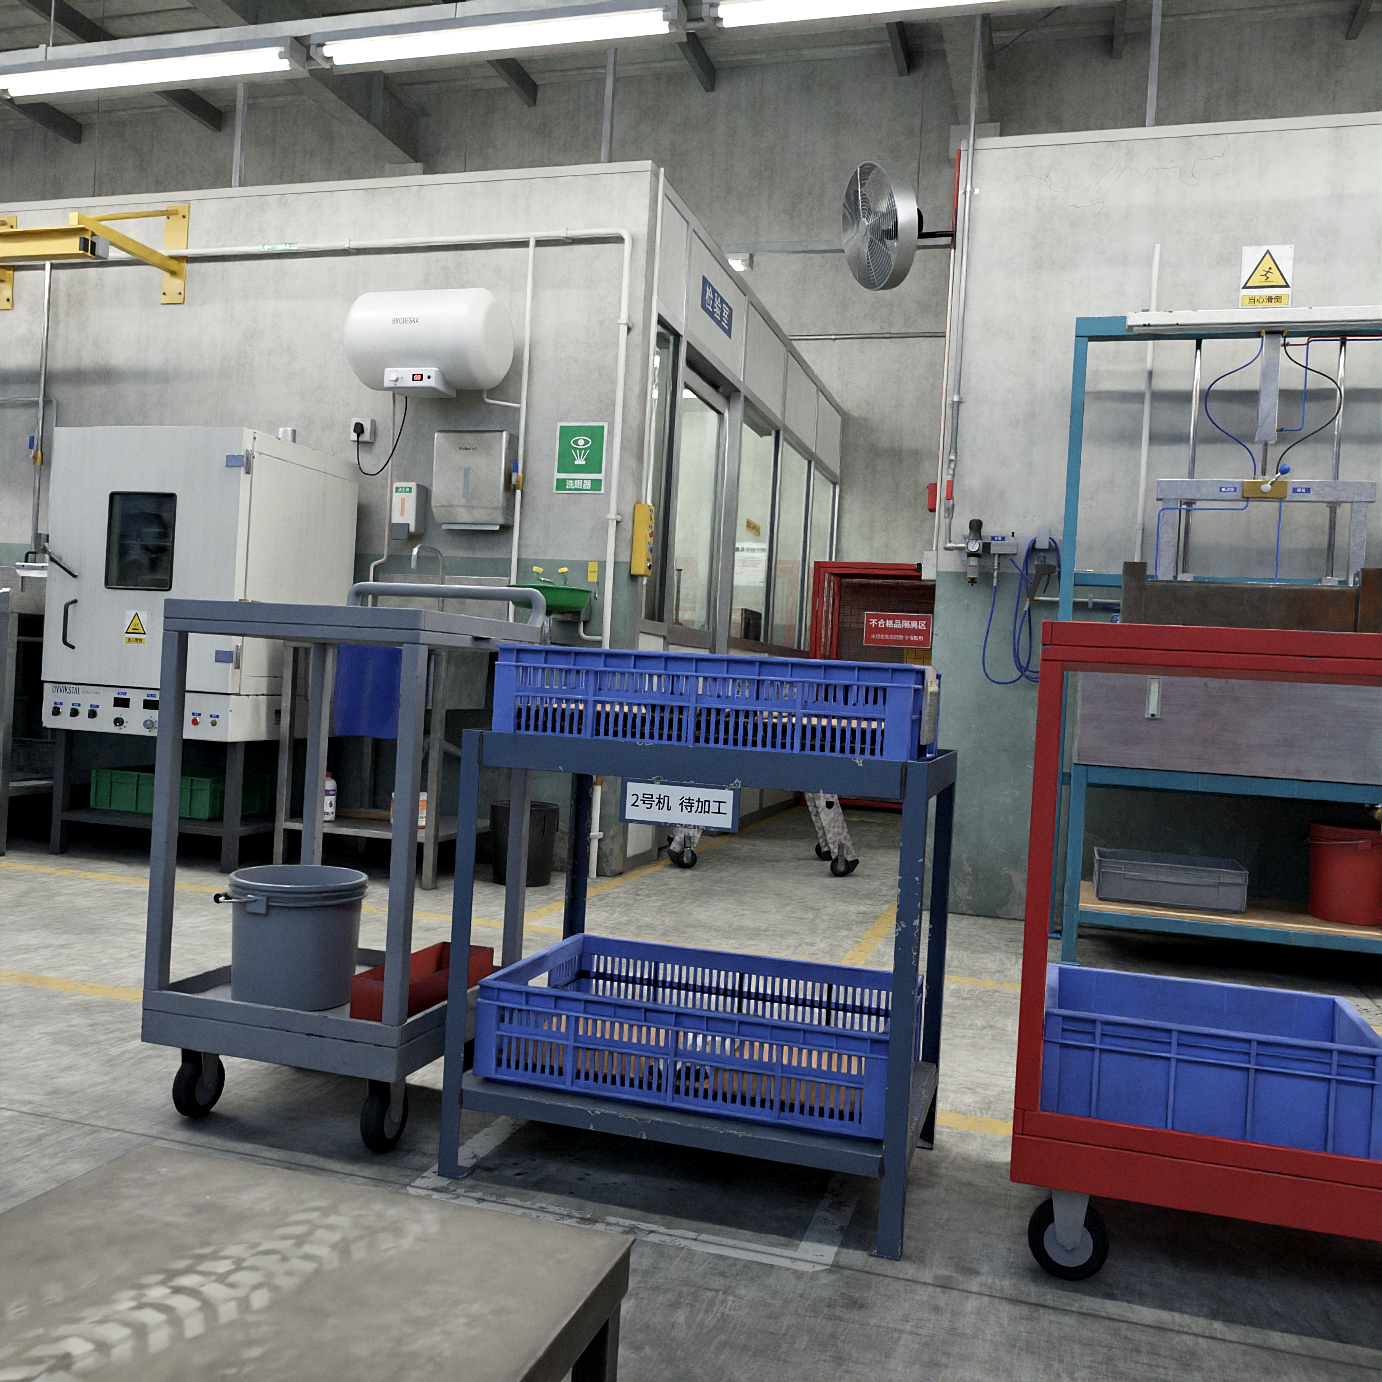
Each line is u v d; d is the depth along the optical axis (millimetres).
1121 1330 1480
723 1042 1739
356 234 4918
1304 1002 1773
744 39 8414
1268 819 3964
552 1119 1765
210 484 4159
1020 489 4190
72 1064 2206
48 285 5282
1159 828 4055
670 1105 1750
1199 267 4039
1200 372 3870
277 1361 829
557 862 4649
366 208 4907
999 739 4201
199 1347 840
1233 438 3747
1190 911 3487
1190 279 4046
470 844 1805
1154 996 1829
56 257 4692
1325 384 3930
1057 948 3739
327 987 1983
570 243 4660
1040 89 8204
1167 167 4070
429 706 4178
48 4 8300
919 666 1737
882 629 7612
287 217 5008
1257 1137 1540
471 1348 857
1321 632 1483
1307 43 7753
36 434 5286
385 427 4872
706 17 3574
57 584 4331
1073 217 4151
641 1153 1944
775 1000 2098
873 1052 1679
